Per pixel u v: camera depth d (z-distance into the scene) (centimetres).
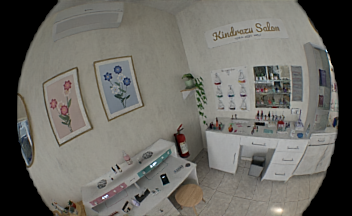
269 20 49.6
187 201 78.1
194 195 83.9
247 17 70.0
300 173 41.5
